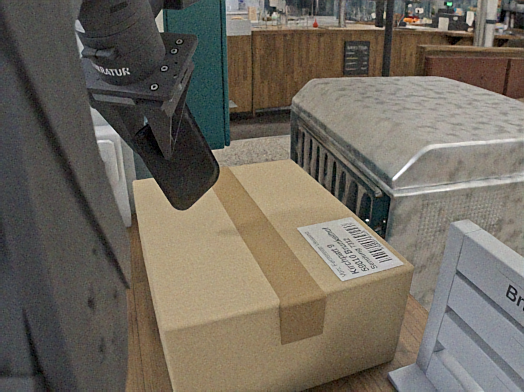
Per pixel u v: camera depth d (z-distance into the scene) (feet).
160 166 1.427
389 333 1.495
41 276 0.217
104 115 1.276
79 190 0.283
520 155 2.917
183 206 1.542
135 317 1.831
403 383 1.449
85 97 0.328
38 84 0.206
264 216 1.734
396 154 2.876
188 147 1.491
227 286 1.323
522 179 2.962
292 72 14.624
